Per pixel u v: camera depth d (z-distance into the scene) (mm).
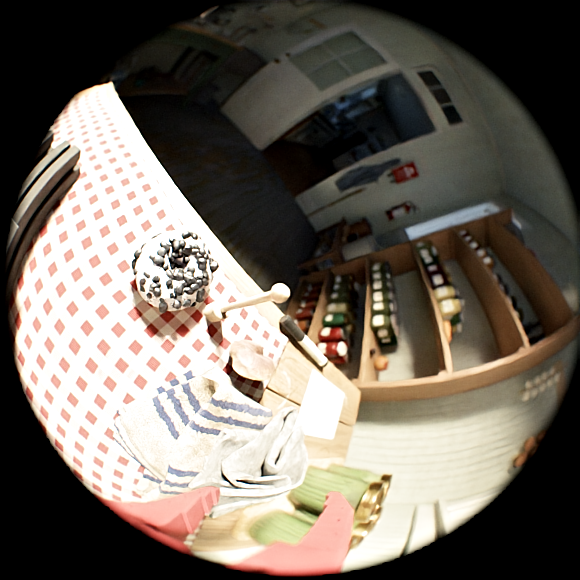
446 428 375
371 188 1668
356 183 1678
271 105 1208
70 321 52
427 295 783
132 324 103
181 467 63
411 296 1062
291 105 1189
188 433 85
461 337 626
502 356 352
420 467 307
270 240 1461
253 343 180
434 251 850
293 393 231
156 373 107
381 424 590
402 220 1772
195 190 946
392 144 4131
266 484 88
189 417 98
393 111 2664
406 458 382
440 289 645
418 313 931
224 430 100
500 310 396
